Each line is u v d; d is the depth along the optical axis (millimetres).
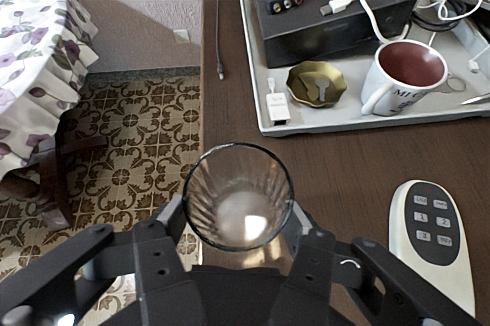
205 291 65
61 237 1158
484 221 261
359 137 312
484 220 262
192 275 71
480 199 272
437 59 267
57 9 713
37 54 632
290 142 311
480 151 299
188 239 1139
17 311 54
